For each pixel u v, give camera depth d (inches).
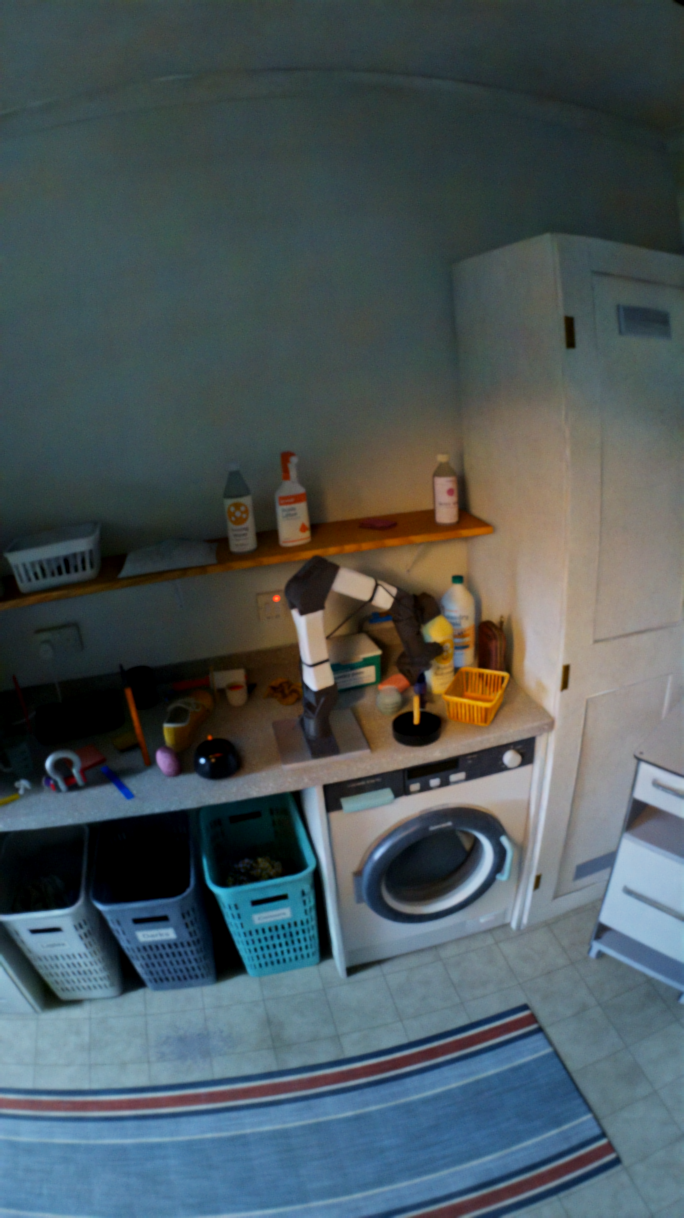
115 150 52.45
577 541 55.23
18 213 52.65
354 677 71.47
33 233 54.19
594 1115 47.62
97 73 42.48
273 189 58.62
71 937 62.95
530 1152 44.94
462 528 67.88
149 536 70.66
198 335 63.57
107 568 65.67
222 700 72.07
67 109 47.90
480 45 43.58
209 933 75.48
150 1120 51.68
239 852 90.03
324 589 55.98
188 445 67.93
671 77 42.12
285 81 52.11
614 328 48.68
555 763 64.65
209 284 61.60
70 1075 56.57
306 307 64.94
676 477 55.68
